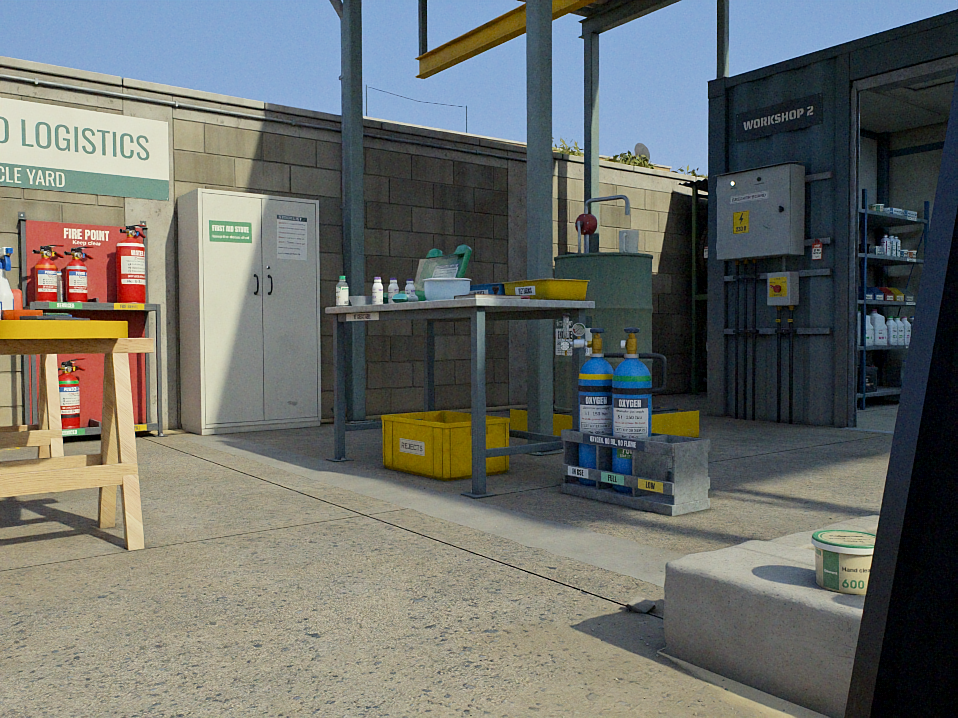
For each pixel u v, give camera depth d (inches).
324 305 234.77
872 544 53.01
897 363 289.03
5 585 79.27
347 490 127.04
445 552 90.50
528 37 164.04
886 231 289.60
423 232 254.38
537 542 94.62
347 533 99.42
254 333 205.98
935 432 8.81
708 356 240.21
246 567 85.02
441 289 136.28
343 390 157.23
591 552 90.16
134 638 65.17
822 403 212.88
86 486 91.10
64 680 57.27
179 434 200.77
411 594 75.89
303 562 86.79
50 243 190.87
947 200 9.00
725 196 225.16
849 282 206.49
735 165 232.53
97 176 197.95
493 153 269.93
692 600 59.22
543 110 162.95
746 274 227.32
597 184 279.46
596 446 119.12
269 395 208.72
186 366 206.60
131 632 66.50
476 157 265.83
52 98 191.95
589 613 70.48
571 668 58.89
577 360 133.59
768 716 51.28
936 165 277.11
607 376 121.10
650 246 316.58
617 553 89.69
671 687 55.64
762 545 65.33
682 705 52.94
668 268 323.14
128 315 201.50
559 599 74.24
